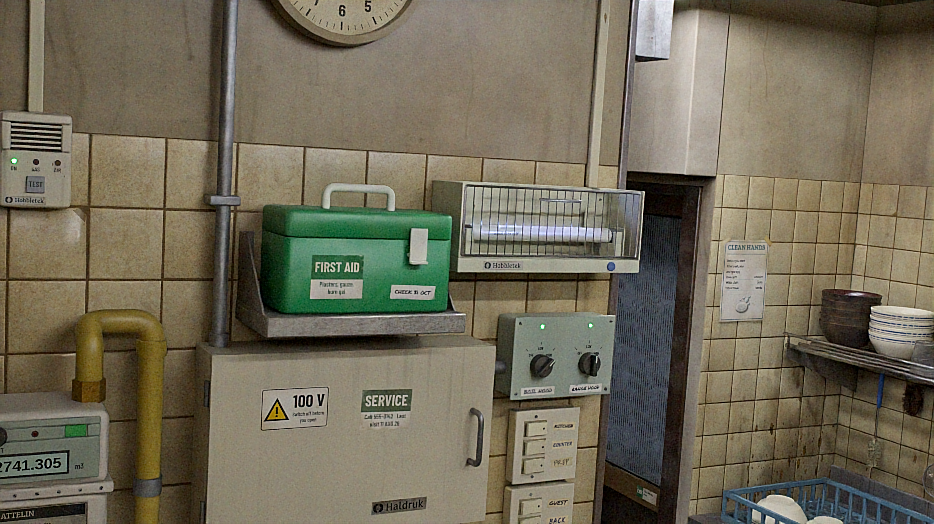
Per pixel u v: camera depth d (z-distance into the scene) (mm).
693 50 2932
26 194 1305
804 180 3177
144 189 1405
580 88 1709
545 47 1669
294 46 1479
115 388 1418
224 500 1404
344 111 1525
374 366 1485
